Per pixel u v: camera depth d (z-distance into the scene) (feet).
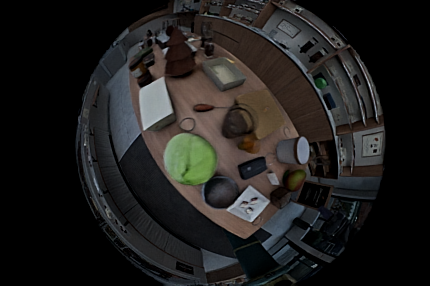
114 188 1.132
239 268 2.193
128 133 2.557
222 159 1.147
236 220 1.097
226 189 1.053
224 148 1.168
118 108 2.223
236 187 0.923
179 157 0.604
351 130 1.569
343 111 1.965
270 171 1.325
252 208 1.172
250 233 1.125
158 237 1.512
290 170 1.459
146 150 2.871
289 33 1.410
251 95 1.202
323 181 5.460
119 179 1.691
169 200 2.919
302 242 2.522
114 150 2.077
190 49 0.712
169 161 0.616
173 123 1.018
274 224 4.196
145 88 0.668
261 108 1.222
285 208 4.520
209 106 1.097
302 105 3.484
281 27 1.316
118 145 2.243
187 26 3.612
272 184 1.318
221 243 3.165
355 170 1.637
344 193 2.584
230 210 1.047
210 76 1.169
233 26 2.140
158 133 0.948
